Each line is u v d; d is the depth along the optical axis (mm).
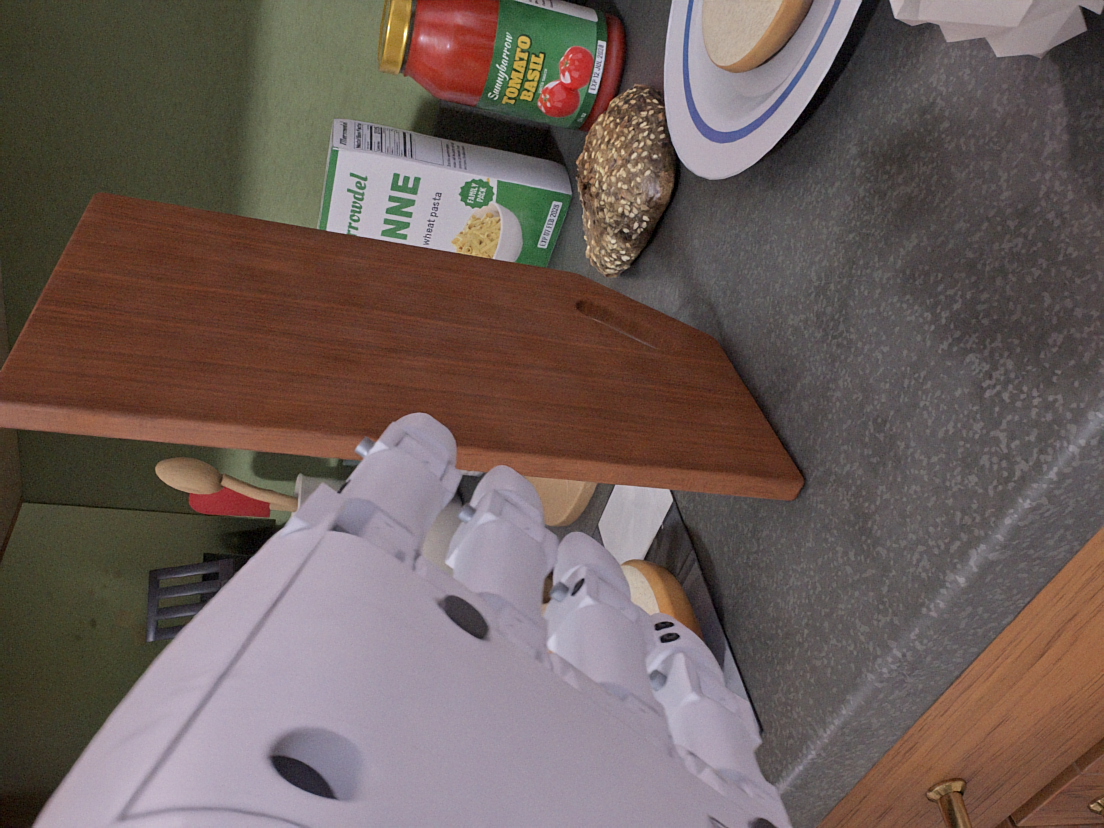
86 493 1037
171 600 1176
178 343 338
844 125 384
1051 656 390
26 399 291
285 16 741
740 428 401
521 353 402
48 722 1301
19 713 1276
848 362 364
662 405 399
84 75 745
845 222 376
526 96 644
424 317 404
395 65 627
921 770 444
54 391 297
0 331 860
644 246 565
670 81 523
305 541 87
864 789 448
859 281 363
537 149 832
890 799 461
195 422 305
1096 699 425
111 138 782
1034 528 280
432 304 416
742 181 465
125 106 766
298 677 60
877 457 340
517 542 139
